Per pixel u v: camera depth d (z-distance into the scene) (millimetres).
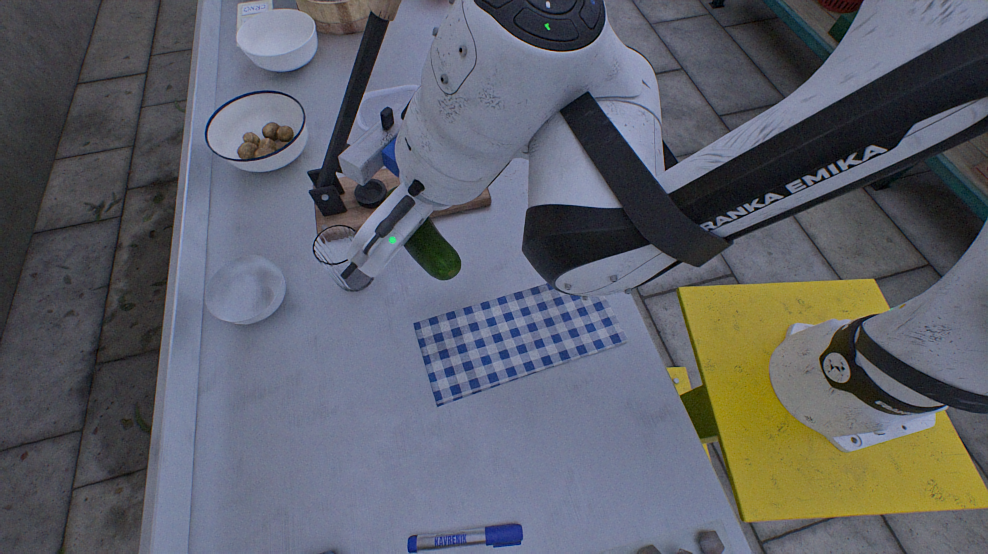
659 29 2392
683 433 542
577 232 233
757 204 190
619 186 224
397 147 328
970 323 384
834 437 557
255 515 496
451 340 597
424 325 608
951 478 544
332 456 527
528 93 219
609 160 231
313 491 509
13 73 1805
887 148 158
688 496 508
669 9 2486
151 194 1818
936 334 397
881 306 659
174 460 491
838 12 2032
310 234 684
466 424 546
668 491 510
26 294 1590
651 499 506
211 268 654
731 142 185
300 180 738
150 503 450
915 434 569
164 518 456
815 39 1941
